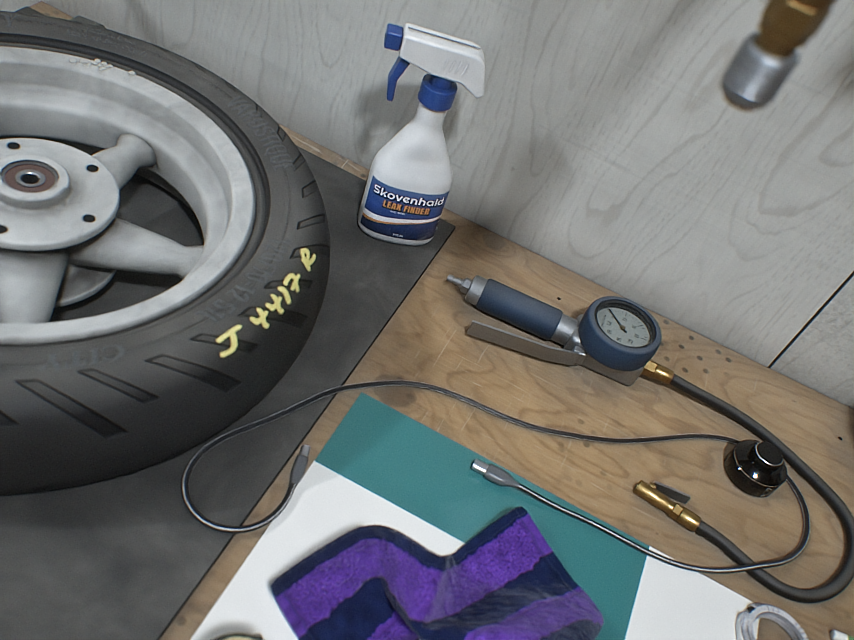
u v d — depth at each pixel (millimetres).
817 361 919
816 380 934
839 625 747
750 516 799
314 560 613
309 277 698
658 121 826
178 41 995
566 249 956
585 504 759
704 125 812
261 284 660
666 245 904
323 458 719
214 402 626
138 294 777
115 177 766
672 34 774
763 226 850
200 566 628
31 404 554
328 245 750
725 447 848
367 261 882
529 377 842
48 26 801
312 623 614
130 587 606
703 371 912
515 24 824
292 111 990
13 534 611
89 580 603
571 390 845
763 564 747
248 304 644
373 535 625
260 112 803
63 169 701
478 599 654
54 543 613
